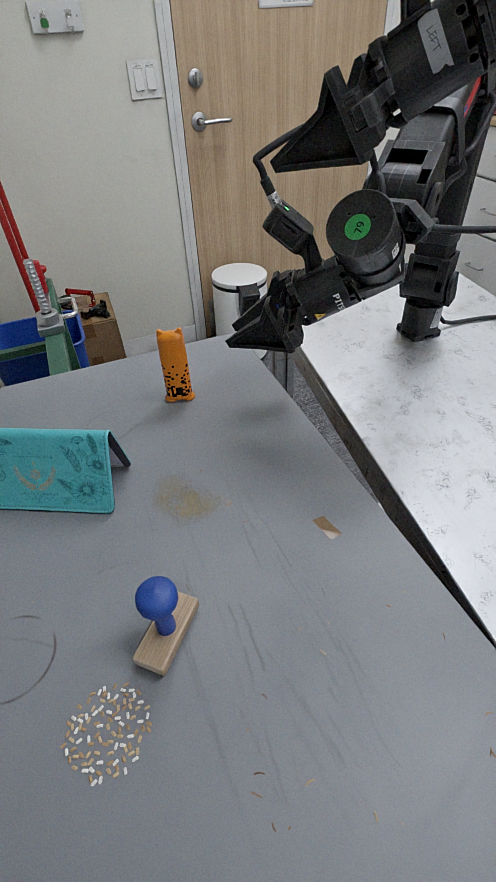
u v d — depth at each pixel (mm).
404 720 330
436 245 665
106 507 481
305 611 394
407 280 708
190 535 459
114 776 312
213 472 523
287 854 279
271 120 1981
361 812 292
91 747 326
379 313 857
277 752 319
